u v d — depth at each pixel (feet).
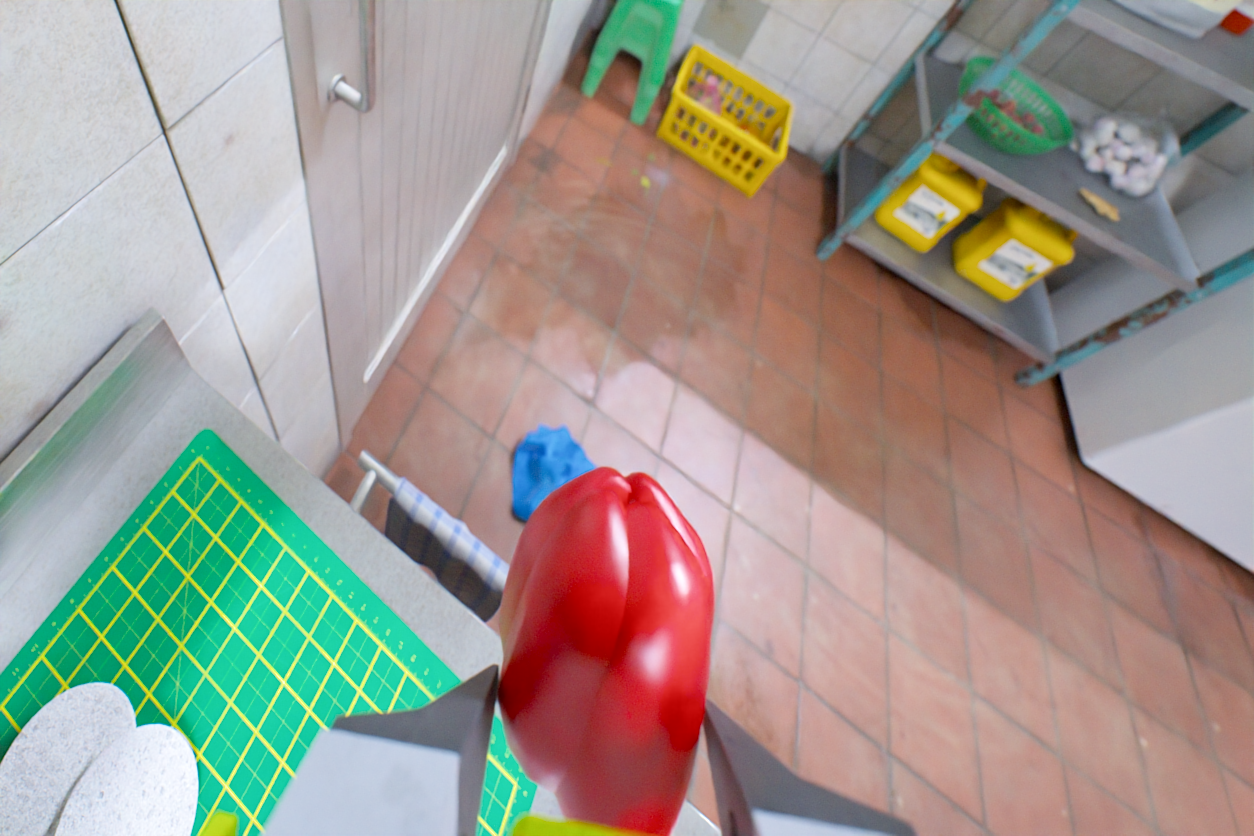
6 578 1.228
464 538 1.750
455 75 3.147
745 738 0.489
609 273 5.283
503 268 5.062
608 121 6.521
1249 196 4.605
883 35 5.792
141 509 1.378
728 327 5.221
